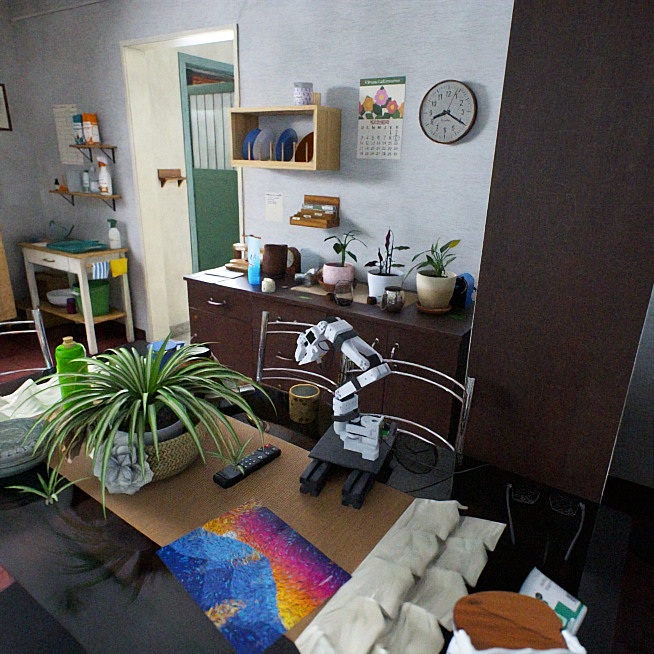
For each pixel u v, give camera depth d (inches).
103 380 41.58
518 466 51.78
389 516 38.29
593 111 40.13
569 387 46.84
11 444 41.70
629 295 42.14
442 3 81.96
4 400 53.05
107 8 124.52
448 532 36.25
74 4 130.19
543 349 47.23
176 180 147.05
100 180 138.58
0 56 147.02
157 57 133.91
